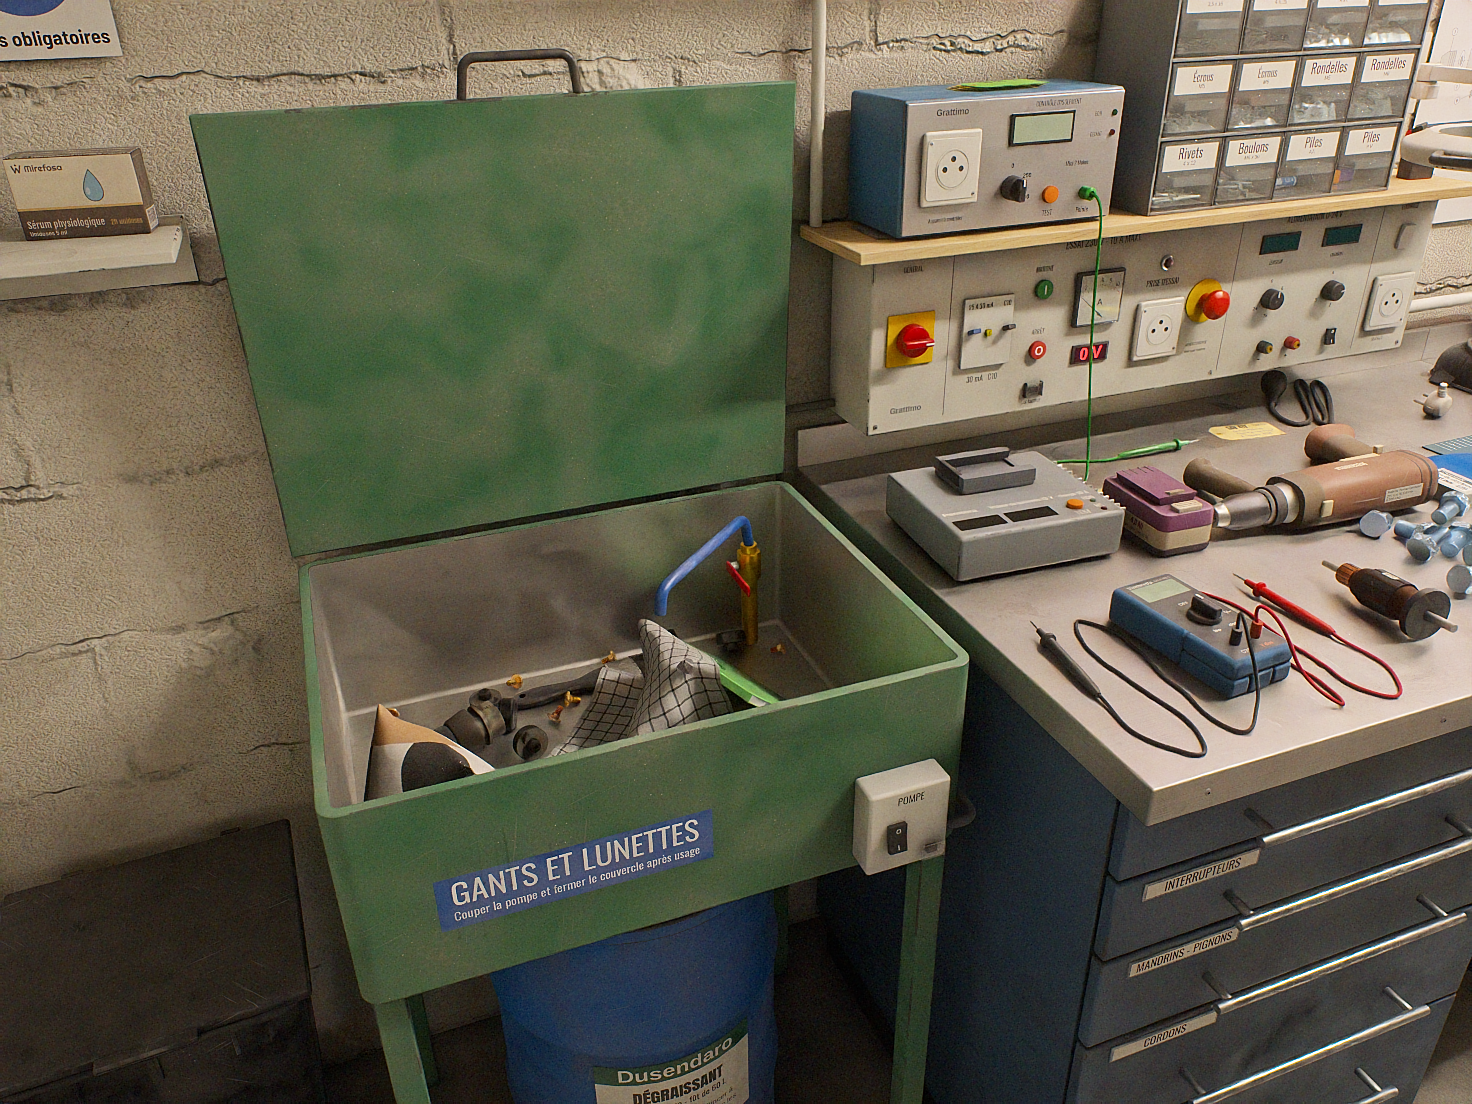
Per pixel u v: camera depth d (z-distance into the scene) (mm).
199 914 1312
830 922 1829
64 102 1081
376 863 947
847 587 1333
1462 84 1674
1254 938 1178
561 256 1232
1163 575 1169
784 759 1061
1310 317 1615
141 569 1299
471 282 1211
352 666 1376
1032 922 1207
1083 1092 1190
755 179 1268
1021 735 1159
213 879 1362
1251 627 1057
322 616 1332
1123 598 1137
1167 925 1108
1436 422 1638
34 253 996
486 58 1107
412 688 1419
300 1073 1287
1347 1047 1268
